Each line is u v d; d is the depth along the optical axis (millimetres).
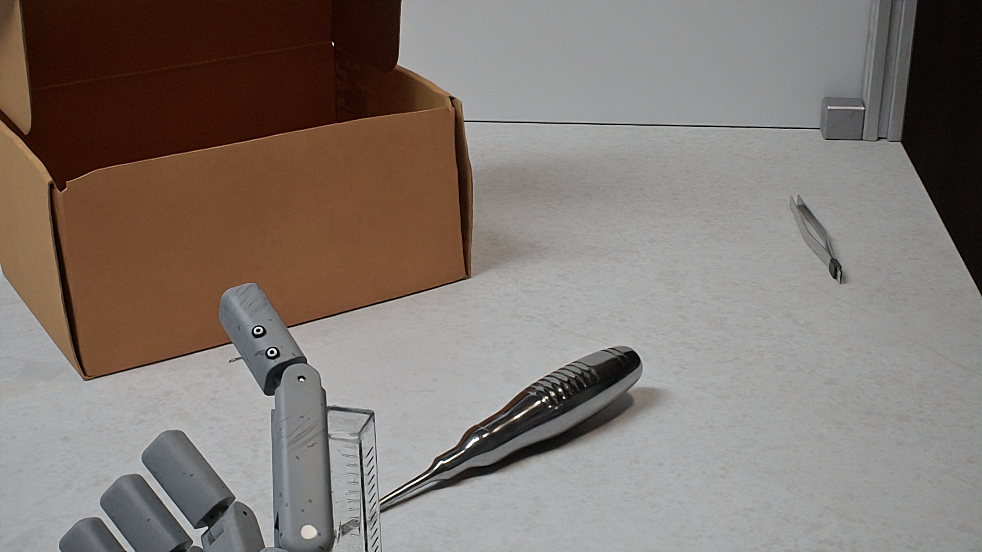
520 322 774
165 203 705
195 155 705
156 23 831
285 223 748
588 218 918
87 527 418
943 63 1426
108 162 854
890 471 628
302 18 885
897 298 798
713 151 1040
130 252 704
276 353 351
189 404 693
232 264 739
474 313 786
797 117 1085
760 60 1069
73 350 706
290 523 319
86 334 707
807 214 909
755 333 758
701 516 597
